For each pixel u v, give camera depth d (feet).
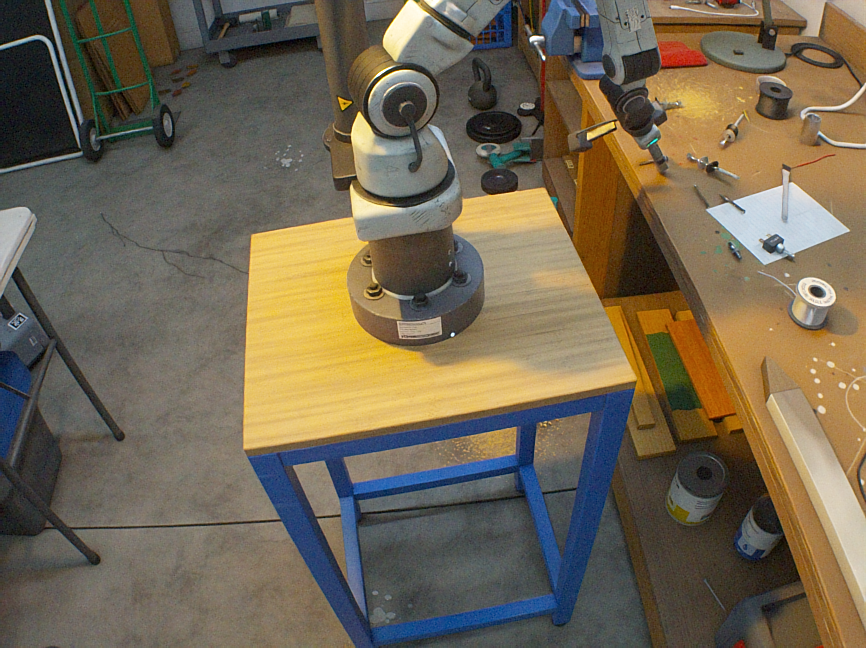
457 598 4.679
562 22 3.712
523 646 4.383
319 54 11.418
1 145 9.293
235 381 6.267
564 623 4.427
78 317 7.060
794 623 3.110
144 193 8.713
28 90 8.803
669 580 3.987
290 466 2.600
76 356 6.632
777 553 4.011
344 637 4.508
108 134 9.688
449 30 1.964
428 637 4.142
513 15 11.035
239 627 4.576
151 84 9.193
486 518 5.126
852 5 3.970
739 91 3.706
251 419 2.434
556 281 2.837
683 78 3.832
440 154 2.241
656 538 4.205
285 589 4.790
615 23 2.159
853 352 2.274
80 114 9.237
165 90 11.030
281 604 4.704
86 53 9.459
